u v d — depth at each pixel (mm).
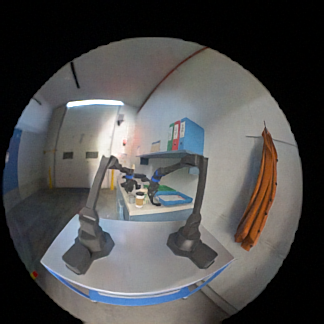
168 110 1352
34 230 567
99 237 309
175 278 234
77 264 167
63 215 1445
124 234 464
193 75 598
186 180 1078
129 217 648
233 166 550
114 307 287
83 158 3176
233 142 514
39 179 2025
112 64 677
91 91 1690
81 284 122
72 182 3184
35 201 1269
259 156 321
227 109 456
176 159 1245
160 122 1640
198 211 389
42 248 449
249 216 316
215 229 679
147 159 2136
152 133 1993
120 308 295
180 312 271
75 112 2306
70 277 122
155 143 1808
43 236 647
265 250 179
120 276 220
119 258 304
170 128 856
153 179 668
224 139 589
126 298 364
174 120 1227
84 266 196
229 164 583
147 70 1136
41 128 1281
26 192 1096
